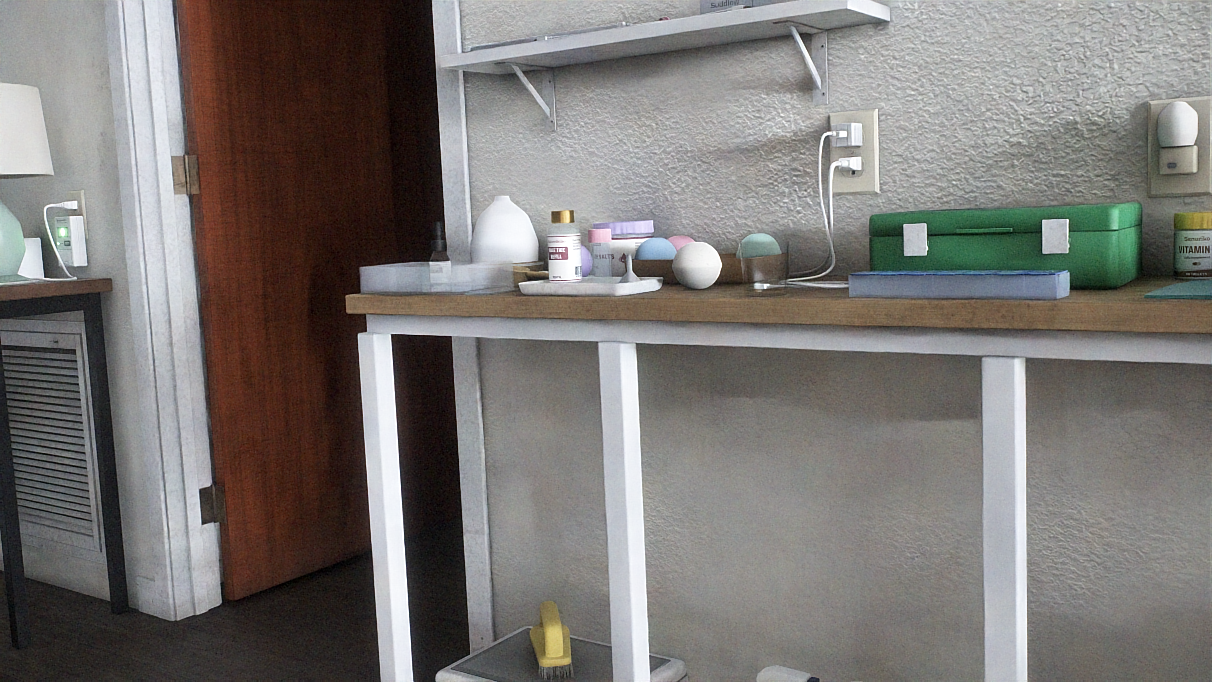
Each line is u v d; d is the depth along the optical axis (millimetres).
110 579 2675
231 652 2411
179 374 2597
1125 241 1211
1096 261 1181
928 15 1476
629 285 1402
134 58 2497
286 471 2813
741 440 1708
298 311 2832
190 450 2625
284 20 2775
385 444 1666
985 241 1241
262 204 2734
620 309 1372
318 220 2878
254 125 2709
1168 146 1298
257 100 2715
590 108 1798
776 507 1687
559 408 1903
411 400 3168
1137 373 1380
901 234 1291
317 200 2874
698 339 1337
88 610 2720
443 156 1973
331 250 2916
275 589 2814
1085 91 1378
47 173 2553
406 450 3157
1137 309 1041
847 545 1627
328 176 2902
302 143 2830
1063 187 1405
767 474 1689
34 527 2933
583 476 1890
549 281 1518
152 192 2541
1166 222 1343
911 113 1504
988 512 1153
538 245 1821
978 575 1522
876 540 1601
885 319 1181
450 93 1948
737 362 1697
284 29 2776
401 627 1703
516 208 1801
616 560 1433
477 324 1534
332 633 2496
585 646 1785
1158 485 1380
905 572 1581
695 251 1421
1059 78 1393
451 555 3030
